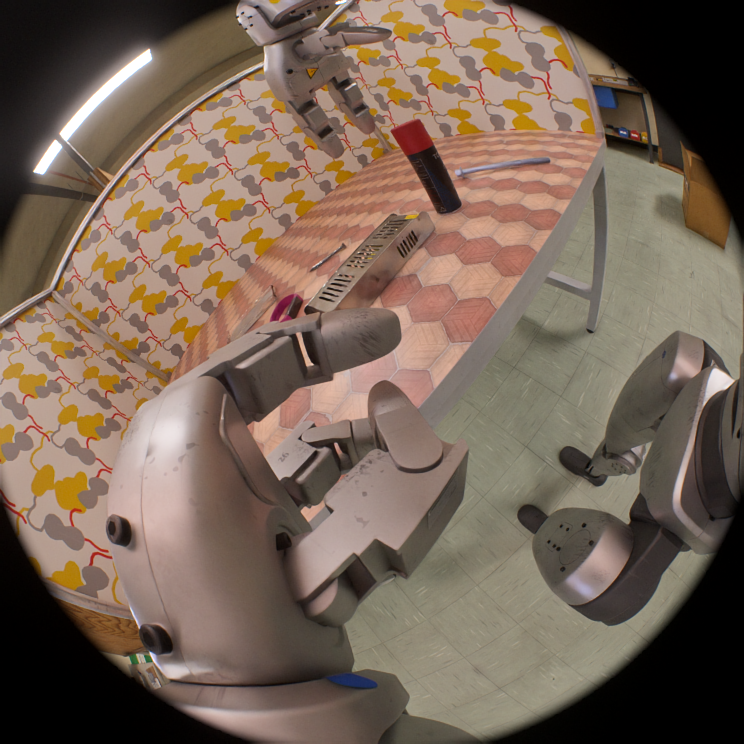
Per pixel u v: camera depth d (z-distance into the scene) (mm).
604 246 465
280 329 95
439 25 178
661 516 69
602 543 111
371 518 51
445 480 56
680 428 82
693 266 454
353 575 56
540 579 489
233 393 89
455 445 66
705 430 54
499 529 664
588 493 551
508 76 255
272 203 732
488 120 439
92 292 471
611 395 640
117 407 462
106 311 536
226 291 797
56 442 209
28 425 145
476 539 686
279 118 556
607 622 65
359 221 468
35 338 232
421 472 62
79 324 451
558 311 910
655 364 168
